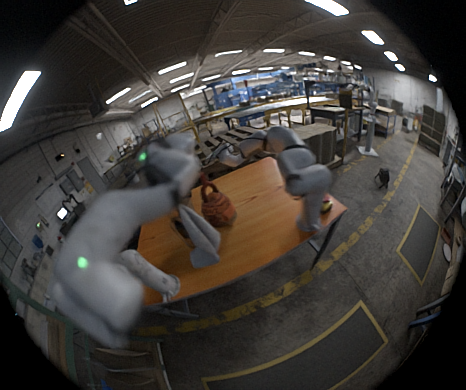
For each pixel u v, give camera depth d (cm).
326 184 41.0
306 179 41.0
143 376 36.4
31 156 120.4
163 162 24.4
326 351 42.7
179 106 1264.0
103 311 8.1
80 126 371.1
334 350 40.0
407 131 186.9
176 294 51.6
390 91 368.4
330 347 43.8
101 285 9.7
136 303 11.9
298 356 49.0
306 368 37.6
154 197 19.0
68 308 7.3
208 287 51.7
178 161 24.6
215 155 91.9
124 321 9.5
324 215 60.4
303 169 43.2
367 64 391.0
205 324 90.3
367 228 103.0
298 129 175.8
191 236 56.7
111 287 10.4
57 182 244.8
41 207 160.1
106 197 15.2
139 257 40.1
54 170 233.1
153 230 90.6
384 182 117.0
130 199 16.9
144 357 50.2
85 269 9.4
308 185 41.2
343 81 170.1
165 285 48.1
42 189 172.2
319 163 179.0
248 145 72.9
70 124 297.1
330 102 328.8
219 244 67.6
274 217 70.4
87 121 439.3
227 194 97.1
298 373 36.3
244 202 85.9
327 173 40.1
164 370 47.9
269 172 102.7
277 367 46.6
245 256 58.8
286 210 71.2
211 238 61.4
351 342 37.5
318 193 44.6
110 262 13.3
